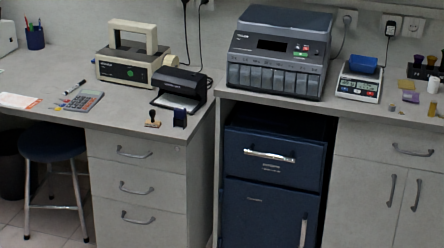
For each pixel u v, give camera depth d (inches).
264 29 72.18
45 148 83.09
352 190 74.83
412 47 81.85
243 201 80.73
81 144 85.13
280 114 79.89
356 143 71.59
